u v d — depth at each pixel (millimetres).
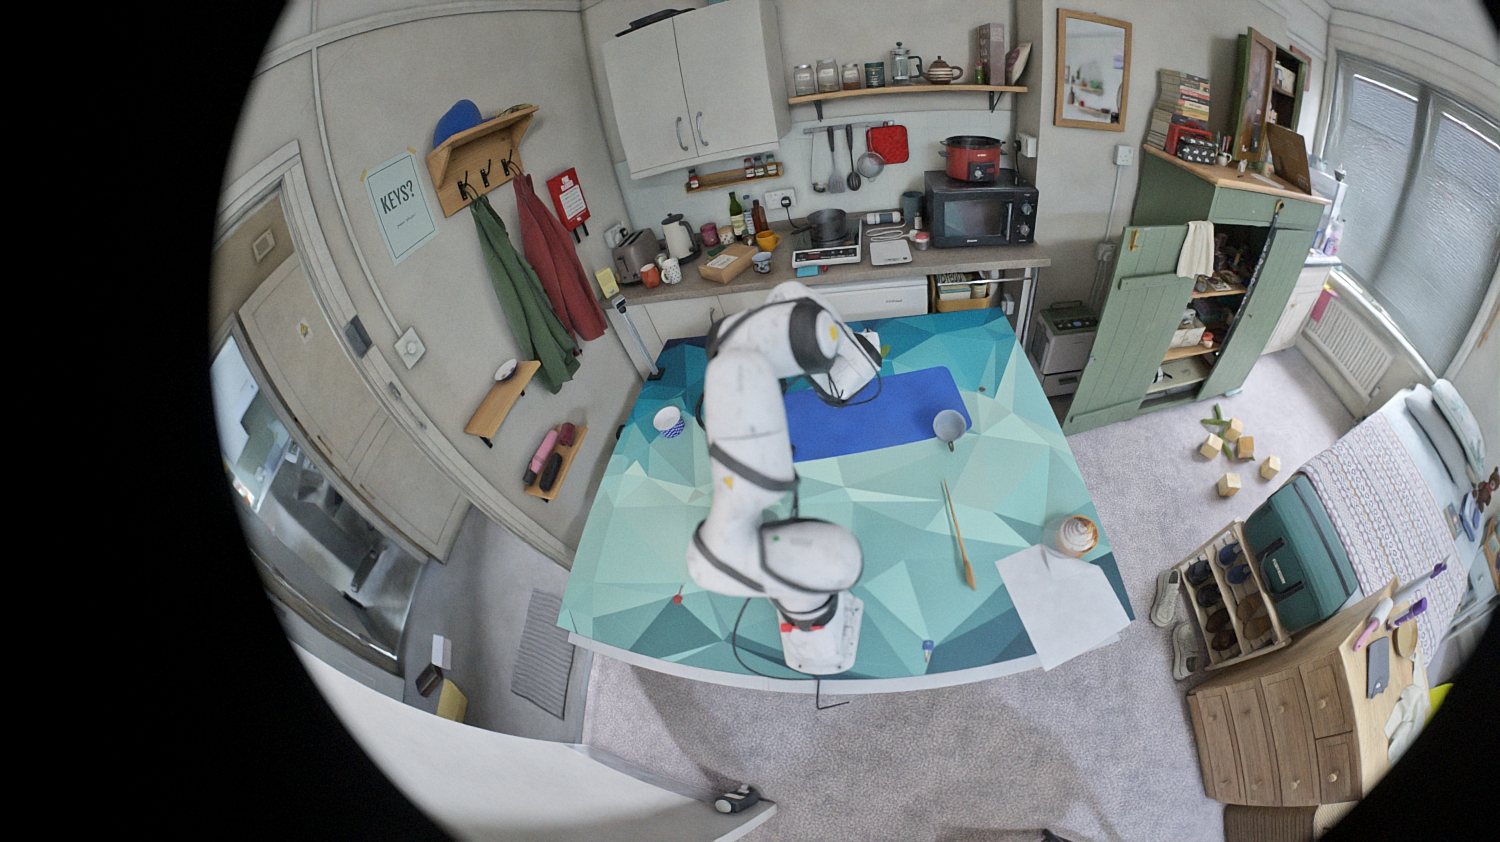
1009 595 648
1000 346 1287
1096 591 614
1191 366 1816
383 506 643
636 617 593
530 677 694
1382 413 771
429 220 574
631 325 1128
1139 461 1605
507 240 842
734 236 1840
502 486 792
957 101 1574
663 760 606
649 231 1625
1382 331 1100
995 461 930
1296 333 1843
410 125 420
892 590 686
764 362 481
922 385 1167
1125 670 849
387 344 426
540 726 513
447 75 504
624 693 809
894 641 593
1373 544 412
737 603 657
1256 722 300
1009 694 887
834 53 1419
